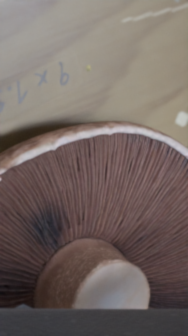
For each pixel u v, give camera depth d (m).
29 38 0.226
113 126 0.213
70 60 0.234
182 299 0.246
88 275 0.207
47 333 0.058
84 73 0.237
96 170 0.221
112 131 0.213
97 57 0.238
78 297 0.206
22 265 0.218
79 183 0.220
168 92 0.254
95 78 0.239
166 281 0.242
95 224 0.226
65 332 0.058
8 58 0.224
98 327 0.059
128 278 0.215
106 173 0.223
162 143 0.224
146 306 0.222
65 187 0.217
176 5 0.249
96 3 0.235
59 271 0.216
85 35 0.235
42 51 0.229
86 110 0.240
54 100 0.234
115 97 0.244
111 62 0.241
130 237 0.233
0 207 0.208
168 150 0.227
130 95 0.247
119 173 0.225
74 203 0.221
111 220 0.228
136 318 0.062
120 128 0.214
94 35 0.236
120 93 0.245
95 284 0.208
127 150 0.222
